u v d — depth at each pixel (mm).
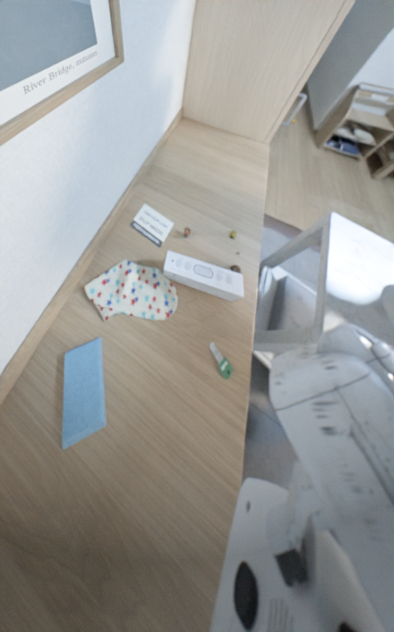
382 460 116
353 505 113
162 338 409
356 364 134
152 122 632
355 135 1762
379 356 137
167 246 535
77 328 415
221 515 284
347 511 113
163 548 267
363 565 105
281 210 1507
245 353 399
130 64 400
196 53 737
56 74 237
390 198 1620
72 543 267
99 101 347
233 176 708
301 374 142
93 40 274
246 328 425
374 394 125
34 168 265
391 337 477
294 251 874
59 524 275
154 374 375
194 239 550
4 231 254
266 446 787
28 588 248
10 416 336
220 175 708
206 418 342
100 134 383
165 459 313
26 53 198
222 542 271
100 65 301
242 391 364
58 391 356
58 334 408
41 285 366
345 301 523
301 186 1669
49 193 307
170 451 318
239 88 742
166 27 499
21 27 186
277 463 762
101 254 515
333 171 1797
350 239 638
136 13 363
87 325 419
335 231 654
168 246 535
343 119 1725
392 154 1714
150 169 715
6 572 253
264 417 836
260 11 576
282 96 688
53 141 280
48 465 306
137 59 419
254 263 514
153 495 292
